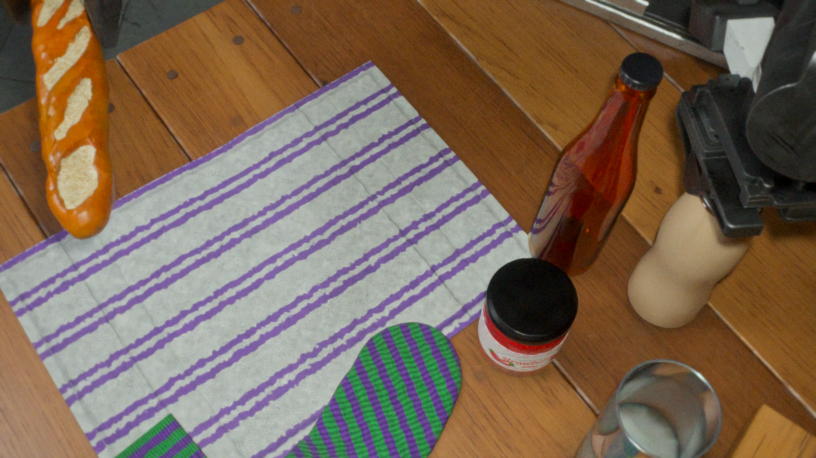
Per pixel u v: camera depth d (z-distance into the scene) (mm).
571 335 723
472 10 878
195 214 762
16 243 747
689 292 673
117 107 813
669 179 794
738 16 552
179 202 767
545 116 821
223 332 714
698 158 533
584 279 746
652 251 686
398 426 679
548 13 878
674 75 847
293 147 796
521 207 776
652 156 805
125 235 751
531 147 805
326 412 681
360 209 769
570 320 643
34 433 674
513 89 835
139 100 817
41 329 710
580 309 733
